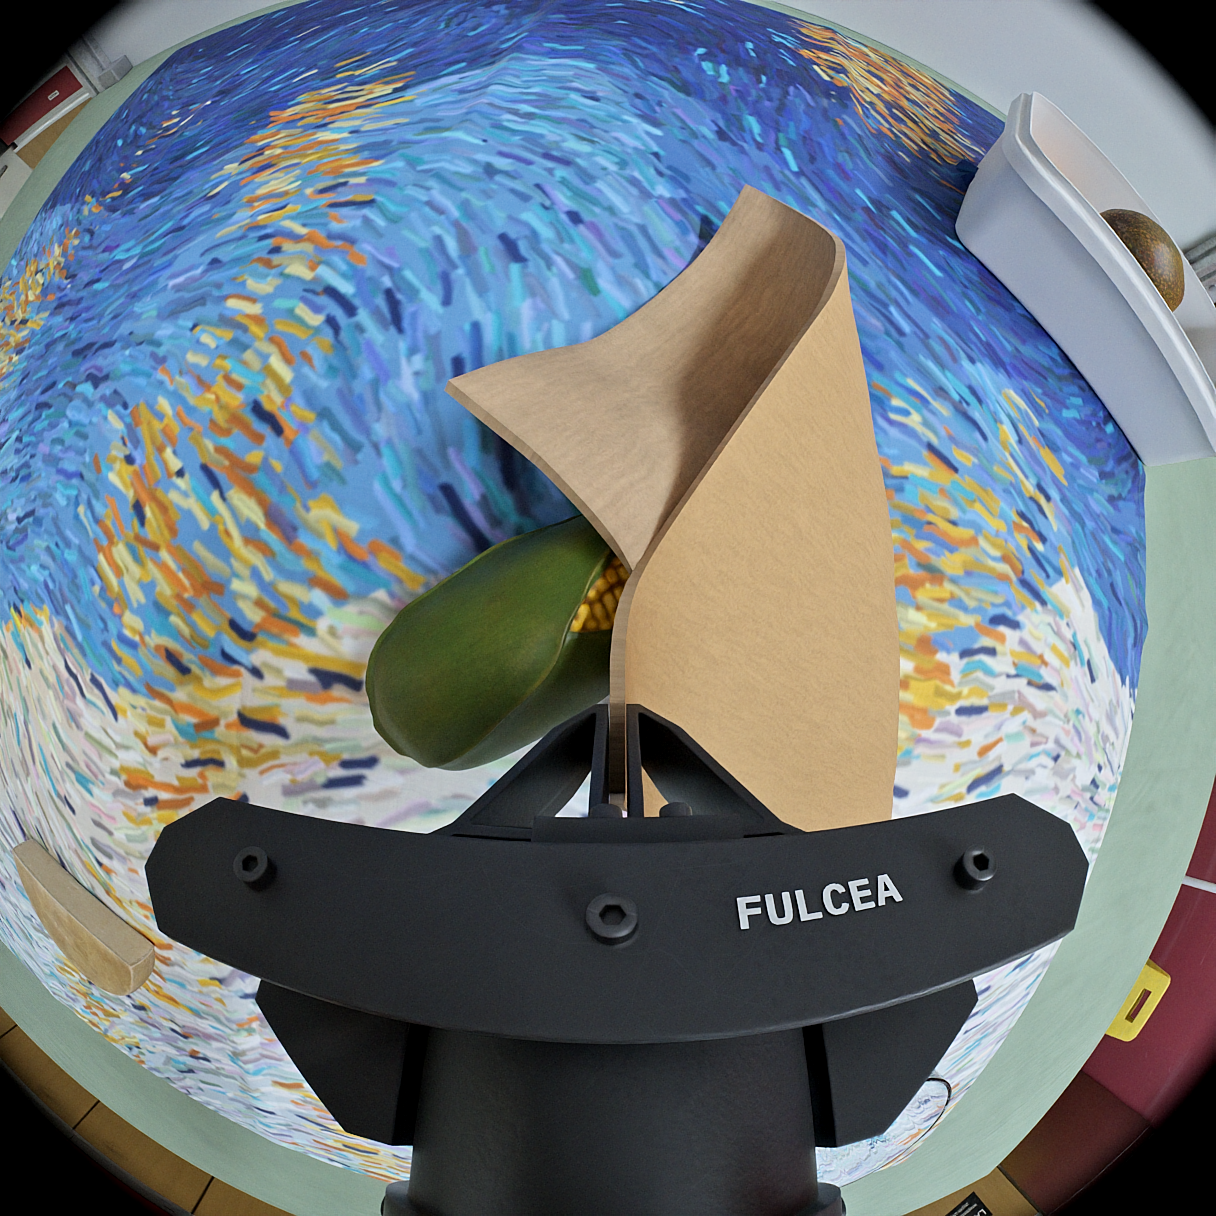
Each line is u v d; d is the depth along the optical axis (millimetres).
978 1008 212
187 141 193
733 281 207
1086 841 222
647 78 219
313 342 199
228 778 188
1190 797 240
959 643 216
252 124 198
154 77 188
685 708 148
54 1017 148
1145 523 237
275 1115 171
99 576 185
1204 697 244
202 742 188
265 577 194
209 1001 177
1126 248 127
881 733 166
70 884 163
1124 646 228
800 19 238
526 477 204
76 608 182
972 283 228
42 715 176
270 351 197
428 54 210
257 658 191
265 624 192
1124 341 178
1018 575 221
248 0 177
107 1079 149
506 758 199
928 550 216
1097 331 192
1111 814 226
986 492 221
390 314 202
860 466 158
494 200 208
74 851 173
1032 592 221
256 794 185
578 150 212
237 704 190
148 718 185
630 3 225
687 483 148
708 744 151
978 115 249
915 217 228
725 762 152
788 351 138
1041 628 221
